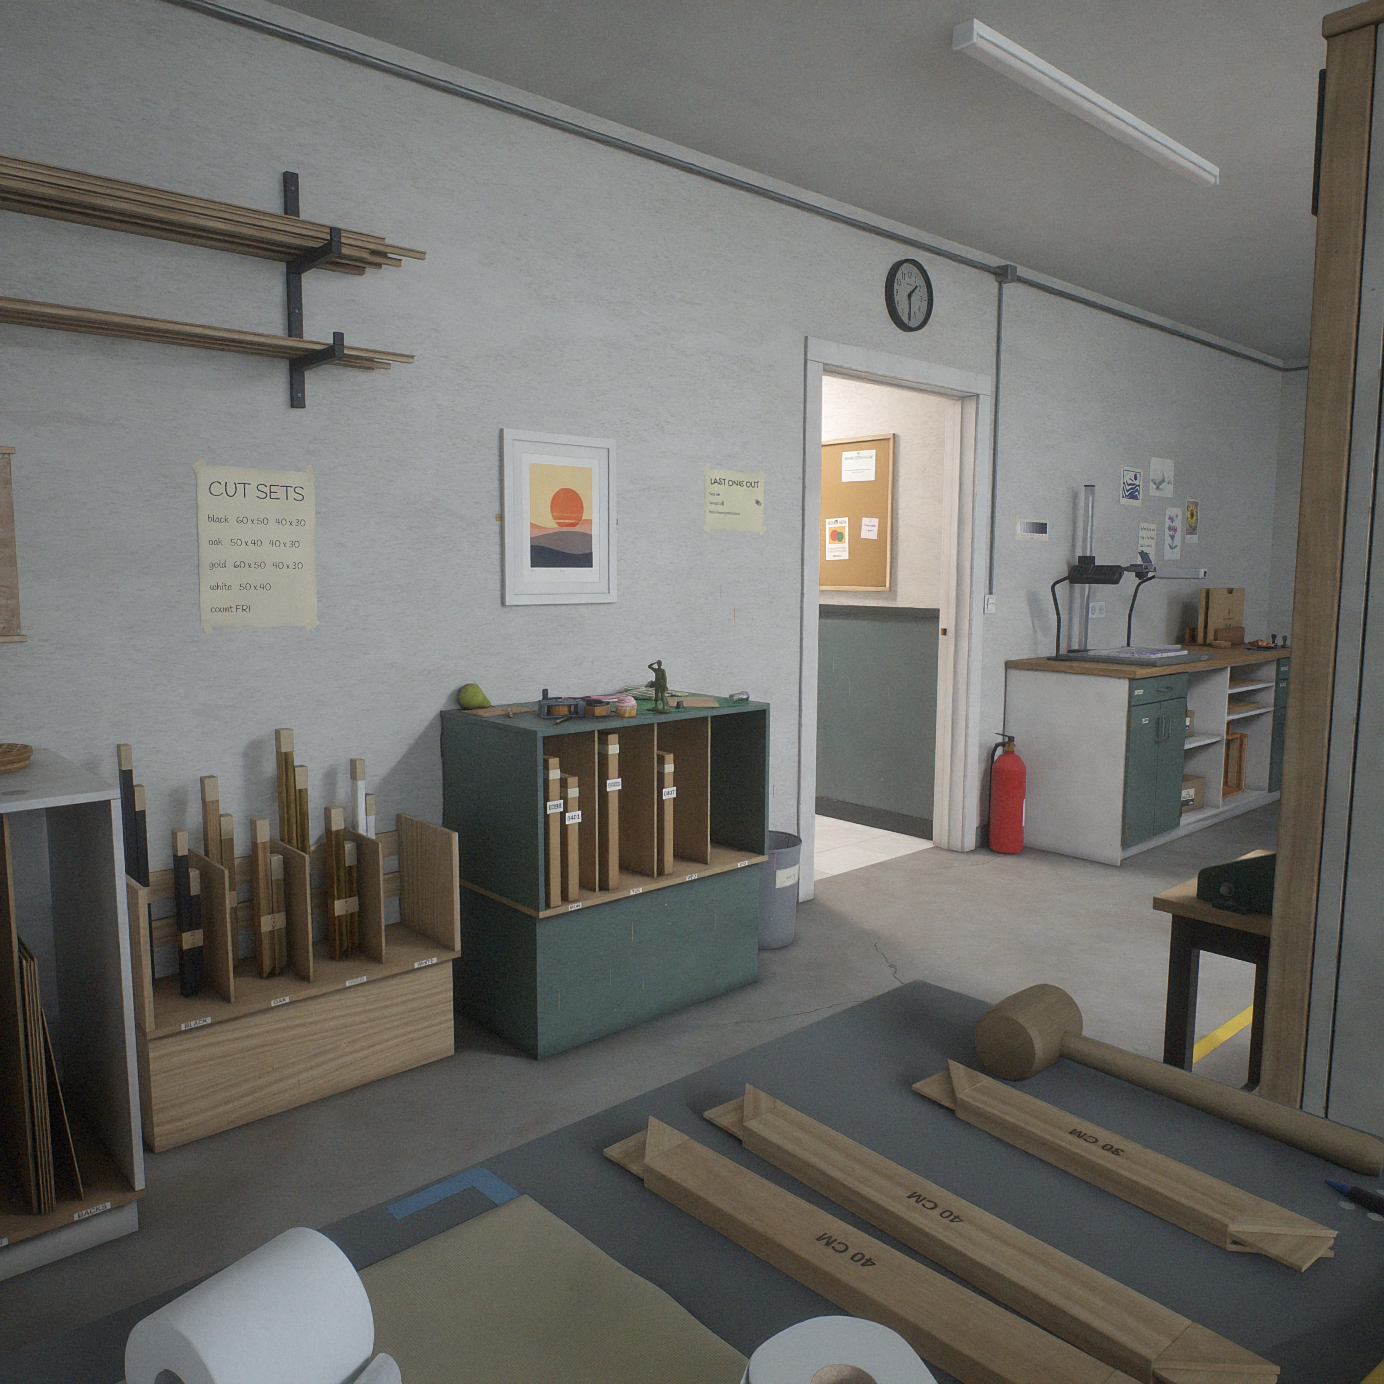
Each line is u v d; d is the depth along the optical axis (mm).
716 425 3754
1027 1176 745
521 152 3143
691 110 3265
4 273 2316
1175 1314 579
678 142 3515
